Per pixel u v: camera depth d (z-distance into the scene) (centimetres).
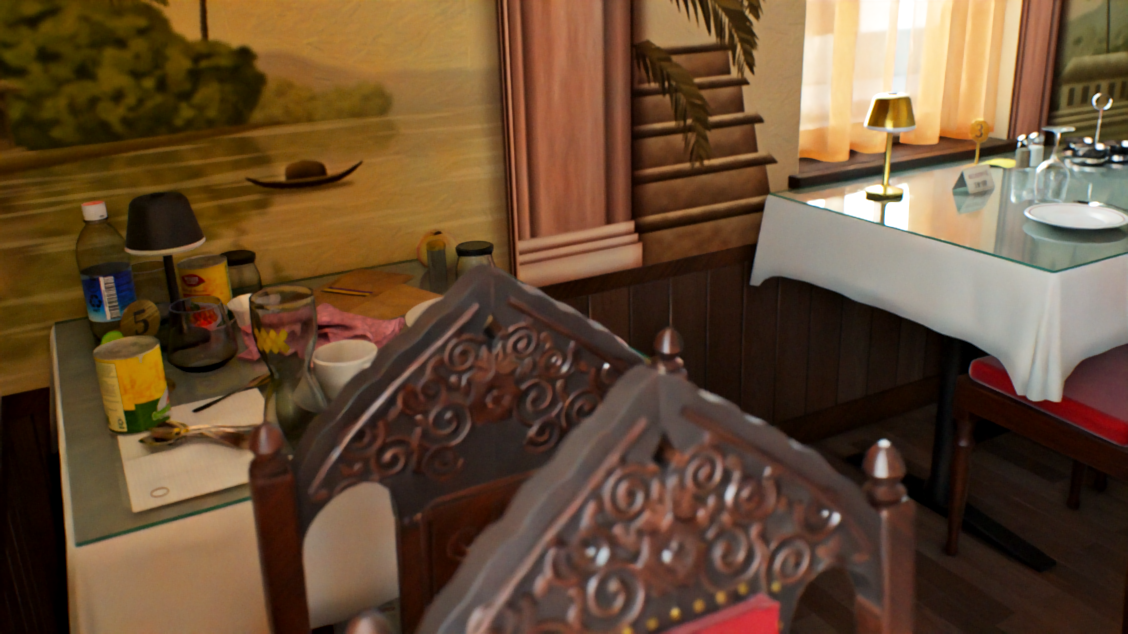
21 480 167.1
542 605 59.0
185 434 113.0
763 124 227.0
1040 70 268.9
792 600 68.7
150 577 98.1
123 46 158.2
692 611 64.6
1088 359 197.3
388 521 110.3
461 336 83.2
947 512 225.1
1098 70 281.3
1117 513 226.8
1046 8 263.3
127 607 97.4
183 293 150.8
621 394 60.5
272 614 84.5
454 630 56.4
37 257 160.5
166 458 110.9
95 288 140.7
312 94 174.9
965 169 219.7
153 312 127.5
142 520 99.6
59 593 177.2
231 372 136.1
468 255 157.7
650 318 226.3
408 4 178.9
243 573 103.1
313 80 174.3
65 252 162.4
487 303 83.2
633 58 205.1
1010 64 264.2
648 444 60.6
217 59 165.7
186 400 127.6
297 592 84.6
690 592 64.3
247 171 173.1
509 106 194.2
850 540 70.4
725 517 64.6
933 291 187.4
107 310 141.9
